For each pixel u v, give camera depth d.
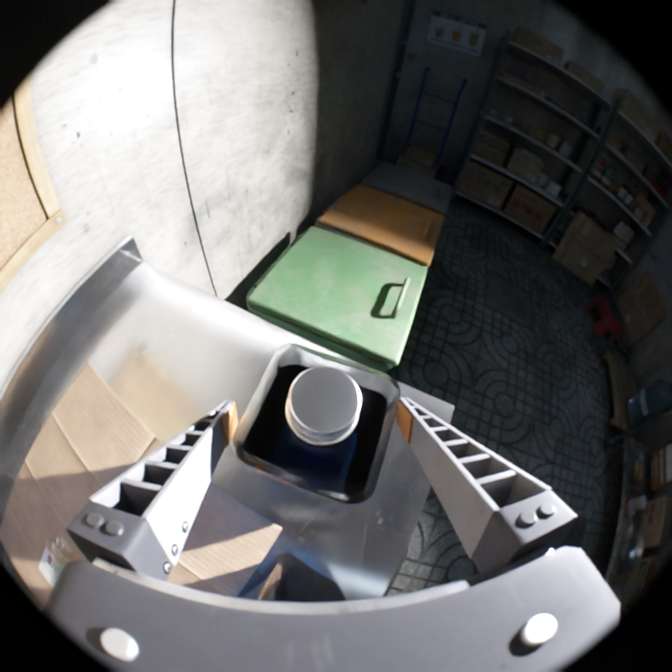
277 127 0.489
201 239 0.471
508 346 1.370
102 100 0.147
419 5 1.040
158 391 0.247
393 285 0.673
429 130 2.139
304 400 0.095
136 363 0.260
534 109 1.437
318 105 0.567
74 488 0.164
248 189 0.526
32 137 0.087
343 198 0.890
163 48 0.159
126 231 0.301
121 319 0.287
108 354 0.259
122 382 0.244
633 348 1.429
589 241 1.716
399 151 2.360
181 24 0.144
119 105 0.174
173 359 0.270
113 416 0.218
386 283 0.674
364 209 0.862
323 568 0.179
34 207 0.139
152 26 0.114
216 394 0.256
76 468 0.176
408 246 0.774
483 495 0.052
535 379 1.268
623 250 1.623
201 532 0.178
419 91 1.846
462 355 1.298
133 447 0.207
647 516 0.528
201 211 0.433
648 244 1.283
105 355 0.257
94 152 0.186
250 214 0.581
